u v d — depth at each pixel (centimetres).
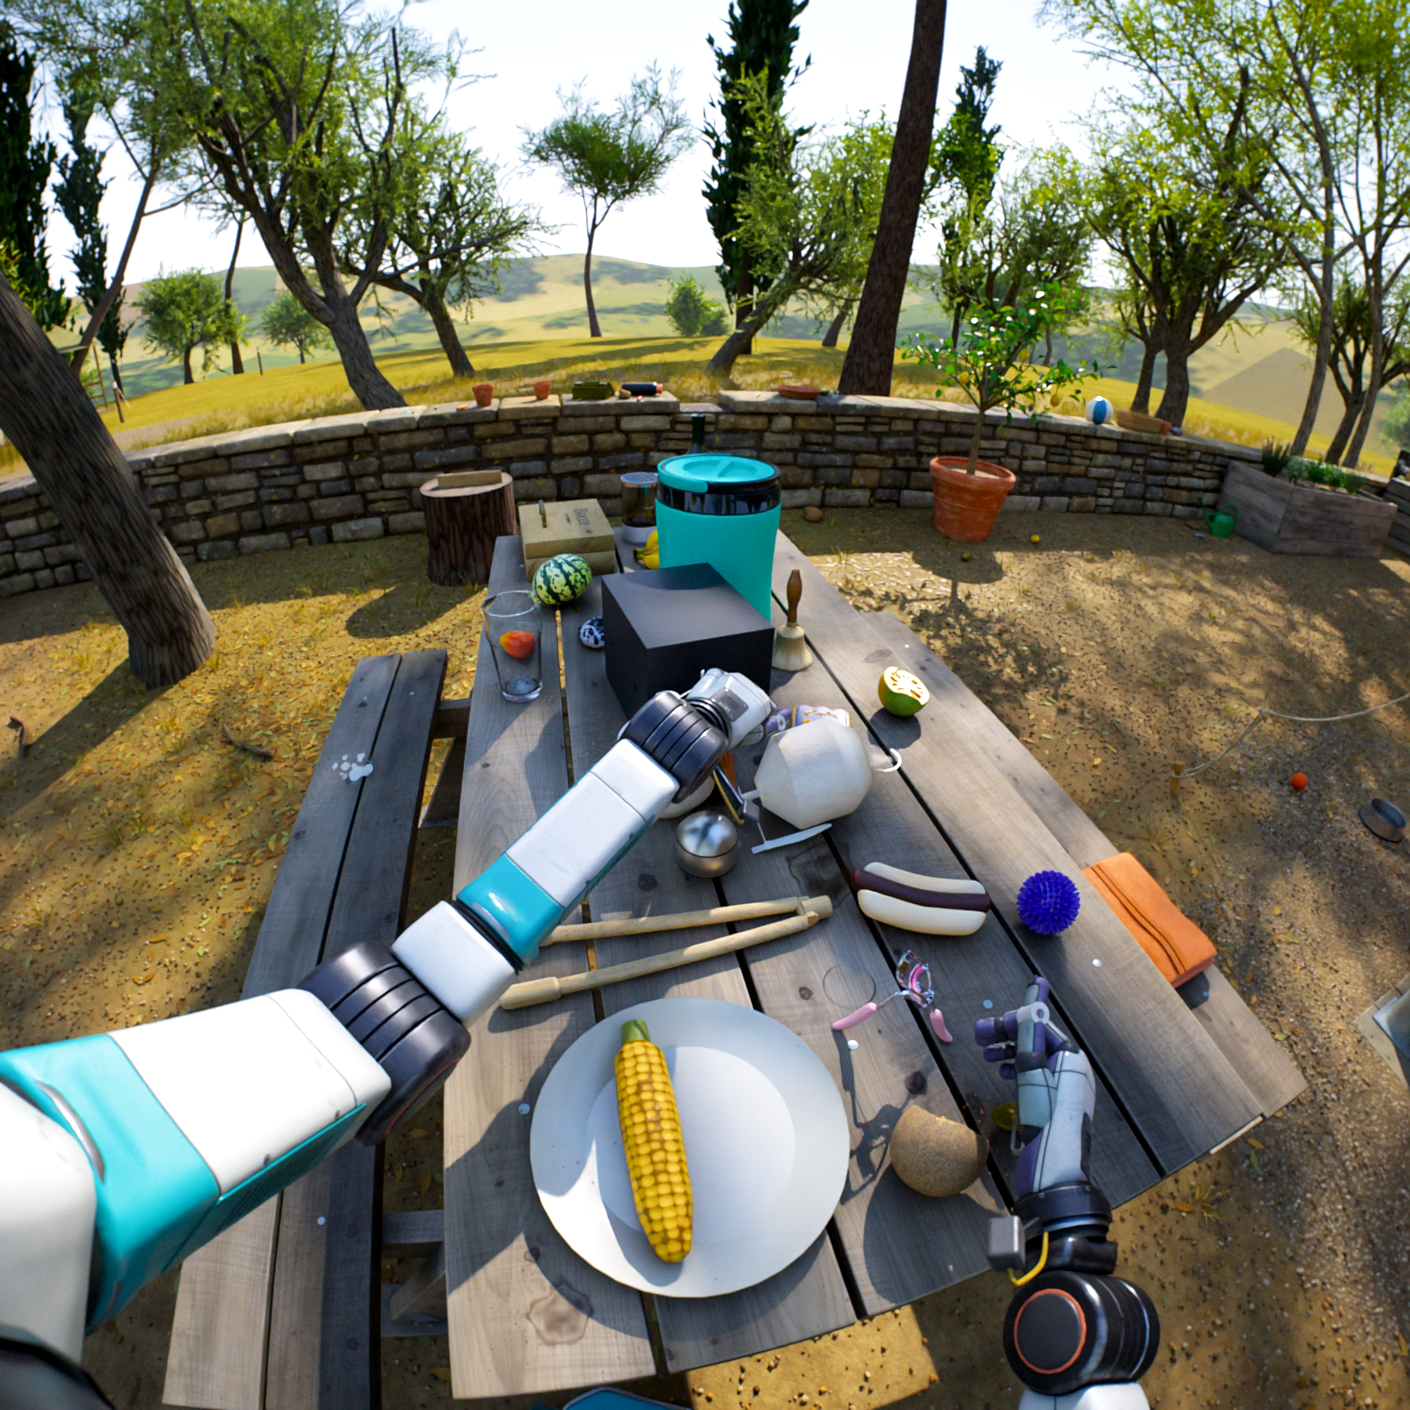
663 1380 72.1
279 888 98.5
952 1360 73.0
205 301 2176.8
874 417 402.7
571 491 386.4
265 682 231.5
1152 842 174.1
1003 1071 43.8
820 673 106.5
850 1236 39.3
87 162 1588.7
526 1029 53.4
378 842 110.0
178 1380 37.7
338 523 359.0
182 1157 14.6
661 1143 41.4
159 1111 15.3
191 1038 19.3
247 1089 19.6
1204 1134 42.7
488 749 86.8
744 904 65.0
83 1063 14.2
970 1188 41.8
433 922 38.3
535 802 78.6
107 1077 14.6
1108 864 103.3
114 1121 13.3
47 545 302.9
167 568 205.4
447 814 175.5
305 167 444.4
